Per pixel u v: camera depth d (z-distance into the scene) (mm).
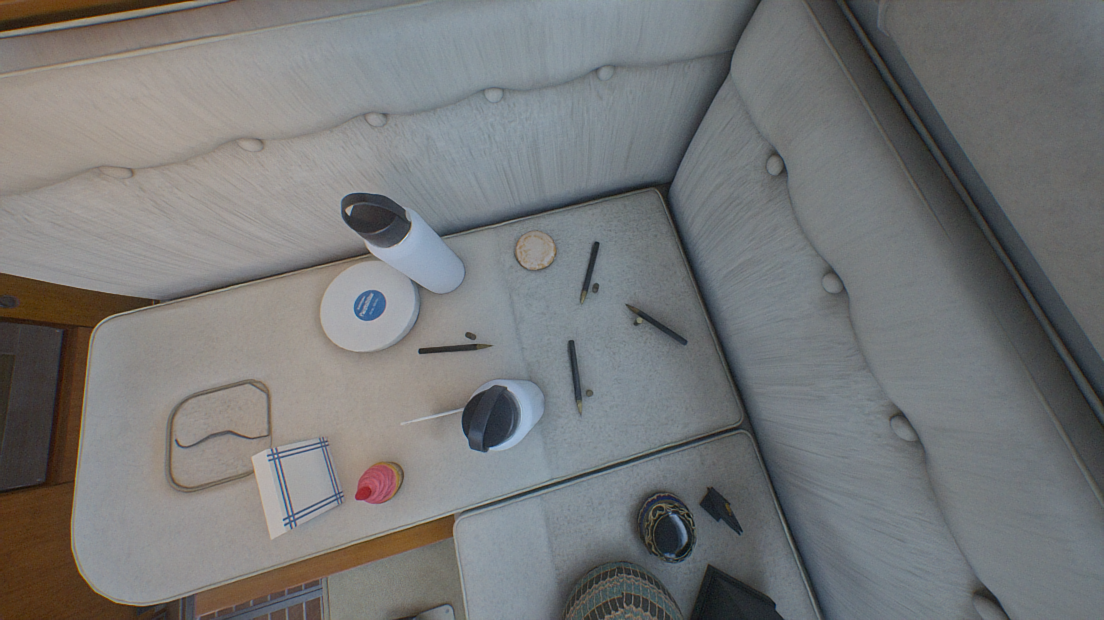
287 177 476
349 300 620
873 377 371
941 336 282
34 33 319
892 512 379
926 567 359
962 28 209
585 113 515
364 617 887
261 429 604
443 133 477
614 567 505
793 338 461
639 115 544
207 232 528
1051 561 250
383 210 431
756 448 608
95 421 593
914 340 301
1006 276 269
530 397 440
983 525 286
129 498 562
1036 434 246
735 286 562
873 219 313
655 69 481
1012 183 209
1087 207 179
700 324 658
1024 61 188
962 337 271
